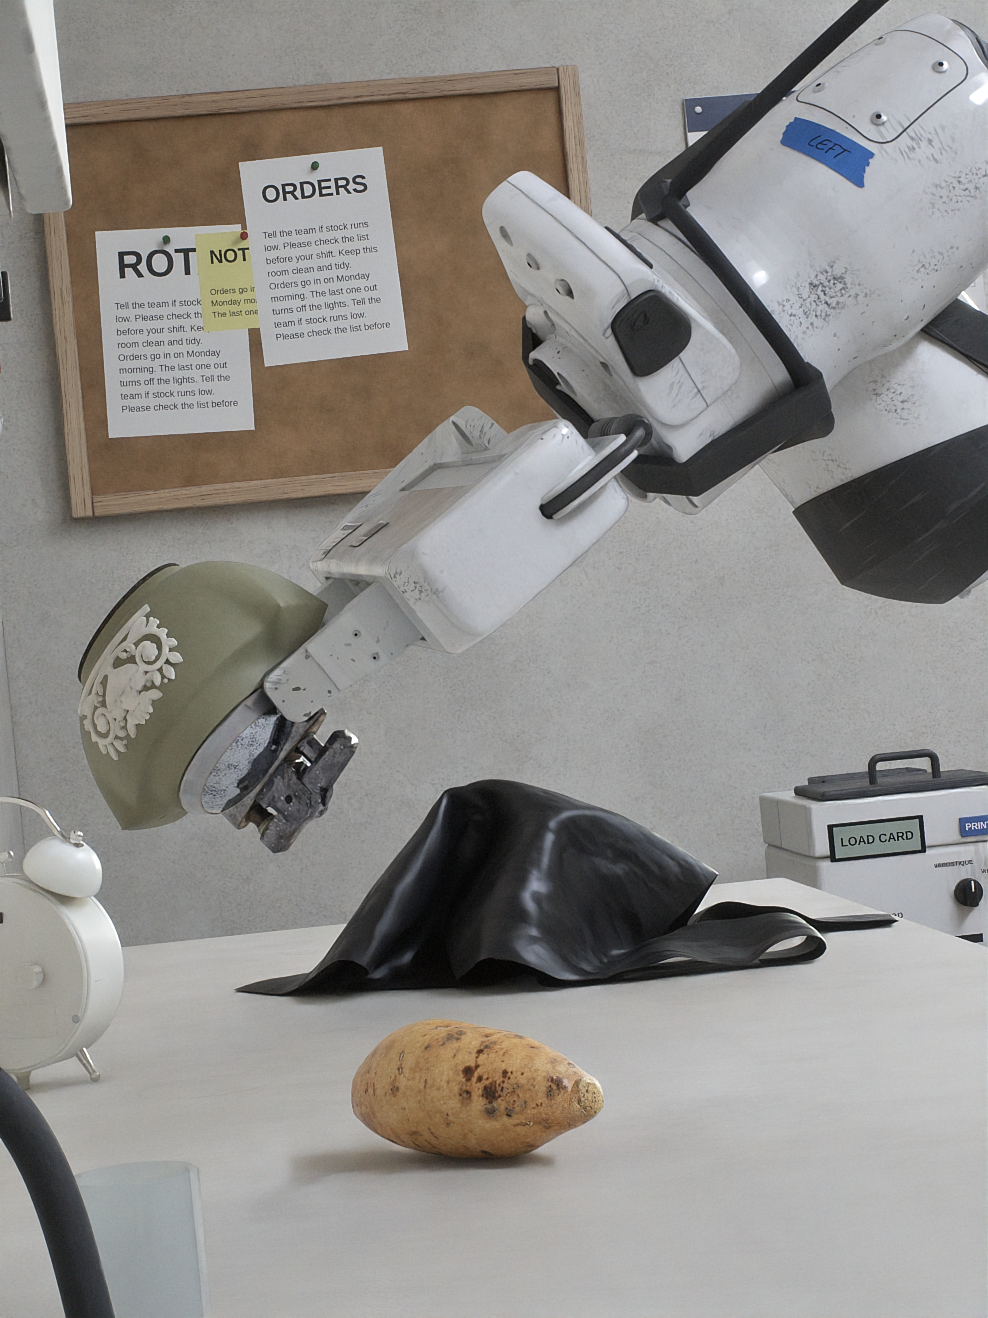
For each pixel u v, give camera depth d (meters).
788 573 3.117
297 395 3.046
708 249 0.933
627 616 3.098
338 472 3.050
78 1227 0.438
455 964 1.605
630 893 1.651
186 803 0.937
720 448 0.942
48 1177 0.438
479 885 1.637
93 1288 0.437
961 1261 0.838
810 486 1.051
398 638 0.907
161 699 0.921
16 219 3.033
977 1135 1.030
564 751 3.091
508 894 1.600
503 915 1.589
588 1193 0.992
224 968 1.847
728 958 1.586
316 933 2.022
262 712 0.923
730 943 1.611
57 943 1.361
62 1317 0.878
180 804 0.942
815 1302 0.805
